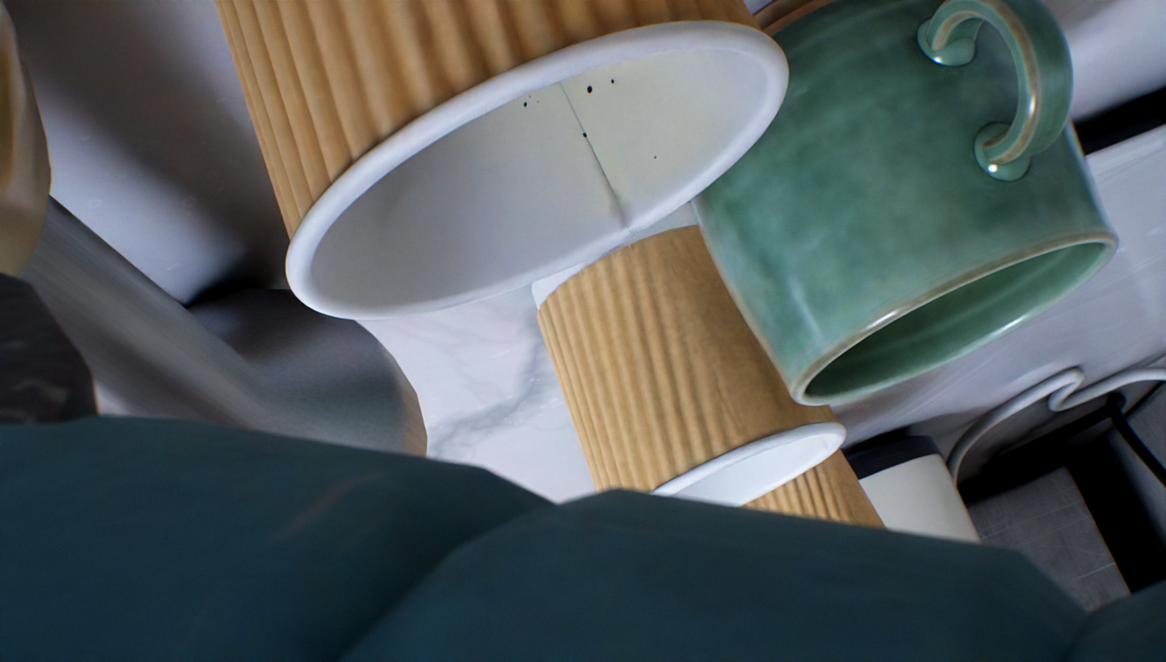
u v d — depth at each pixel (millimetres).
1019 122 331
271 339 365
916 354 403
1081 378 930
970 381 849
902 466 873
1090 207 353
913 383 797
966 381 845
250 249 376
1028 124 330
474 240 249
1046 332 813
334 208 202
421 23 198
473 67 195
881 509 864
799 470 479
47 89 287
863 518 719
